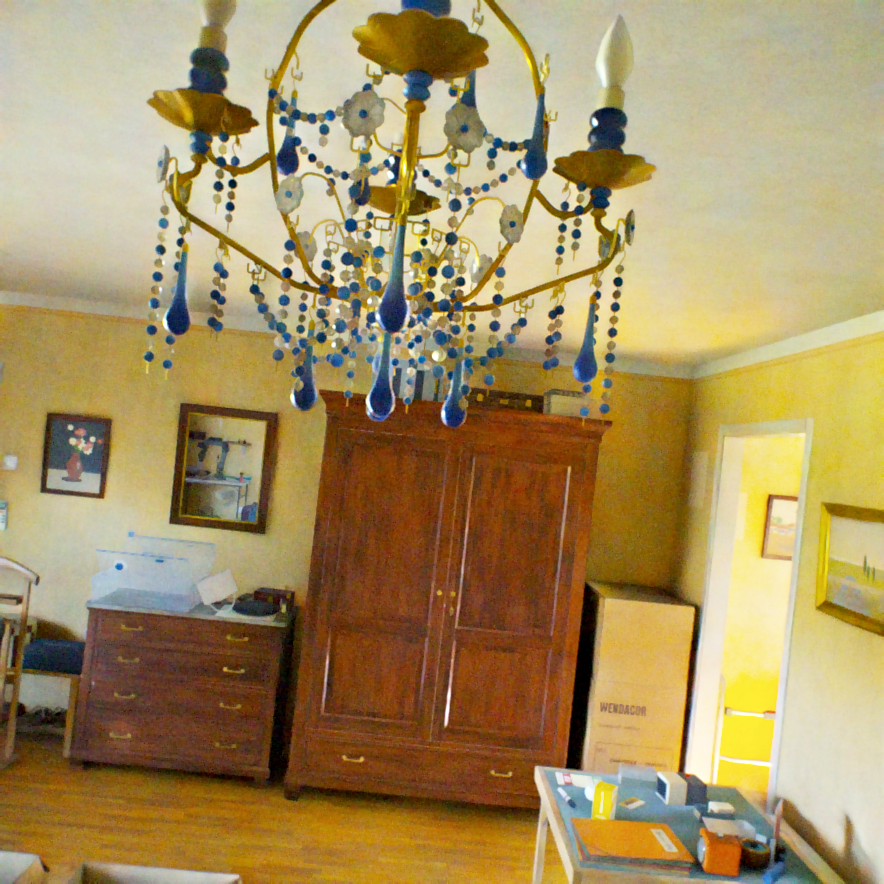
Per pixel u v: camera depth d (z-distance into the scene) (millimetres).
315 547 4270
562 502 4308
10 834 3631
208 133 717
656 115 1513
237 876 2933
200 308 4670
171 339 748
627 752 4260
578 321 3770
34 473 4809
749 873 2518
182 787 4283
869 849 2624
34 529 4807
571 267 2751
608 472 4885
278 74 712
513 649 4297
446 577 4284
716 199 1932
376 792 4257
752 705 4895
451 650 4282
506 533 4296
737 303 3030
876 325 2916
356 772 4267
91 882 2917
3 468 4790
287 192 639
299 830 3953
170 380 4830
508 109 1557
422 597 4284
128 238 3040
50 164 2222
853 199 1835
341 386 4853
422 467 4289
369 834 3989
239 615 4400
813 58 1255
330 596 4270
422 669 4285
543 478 4302
